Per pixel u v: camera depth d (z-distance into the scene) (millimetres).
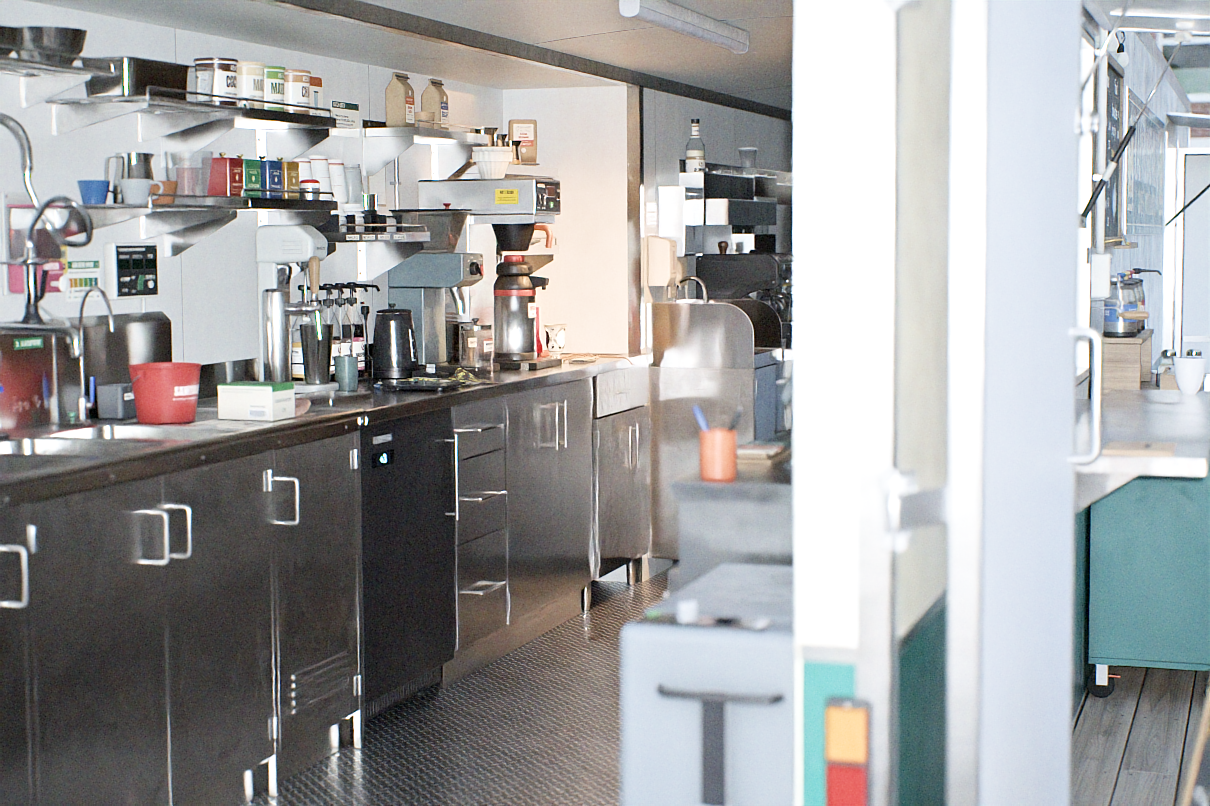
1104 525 5601
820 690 2699
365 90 6482
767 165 9390
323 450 4934
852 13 2608
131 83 4752
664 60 7171
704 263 8050
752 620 2922
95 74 4765
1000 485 2778
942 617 3100
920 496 2600
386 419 5252
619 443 7189
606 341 7586
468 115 7319
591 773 4921
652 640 2892
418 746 5193
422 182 6734
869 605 2663
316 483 4901
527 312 6741
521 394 6266
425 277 6474
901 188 2679
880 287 2622
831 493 2672
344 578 5062
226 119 5225
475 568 5930
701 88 8264
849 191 2629
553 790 4773
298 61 6031
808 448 2677
